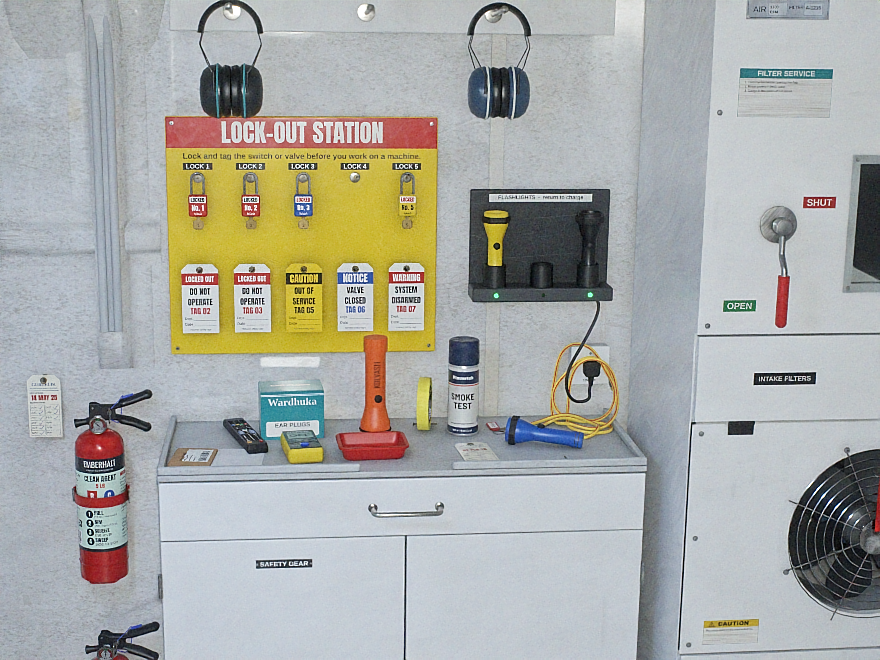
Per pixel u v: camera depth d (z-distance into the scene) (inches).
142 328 117.85
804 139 100.07
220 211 115.97
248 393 120.18
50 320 117.03
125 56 112.61
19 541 121.06
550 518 110.38
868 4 98.35
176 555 107.90
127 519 121.61
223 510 107.47
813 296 102.81
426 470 108.49
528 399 122.89
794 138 99.98
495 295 117.26
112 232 113.06
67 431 119.31
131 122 113.94
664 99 110.70
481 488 109.22
